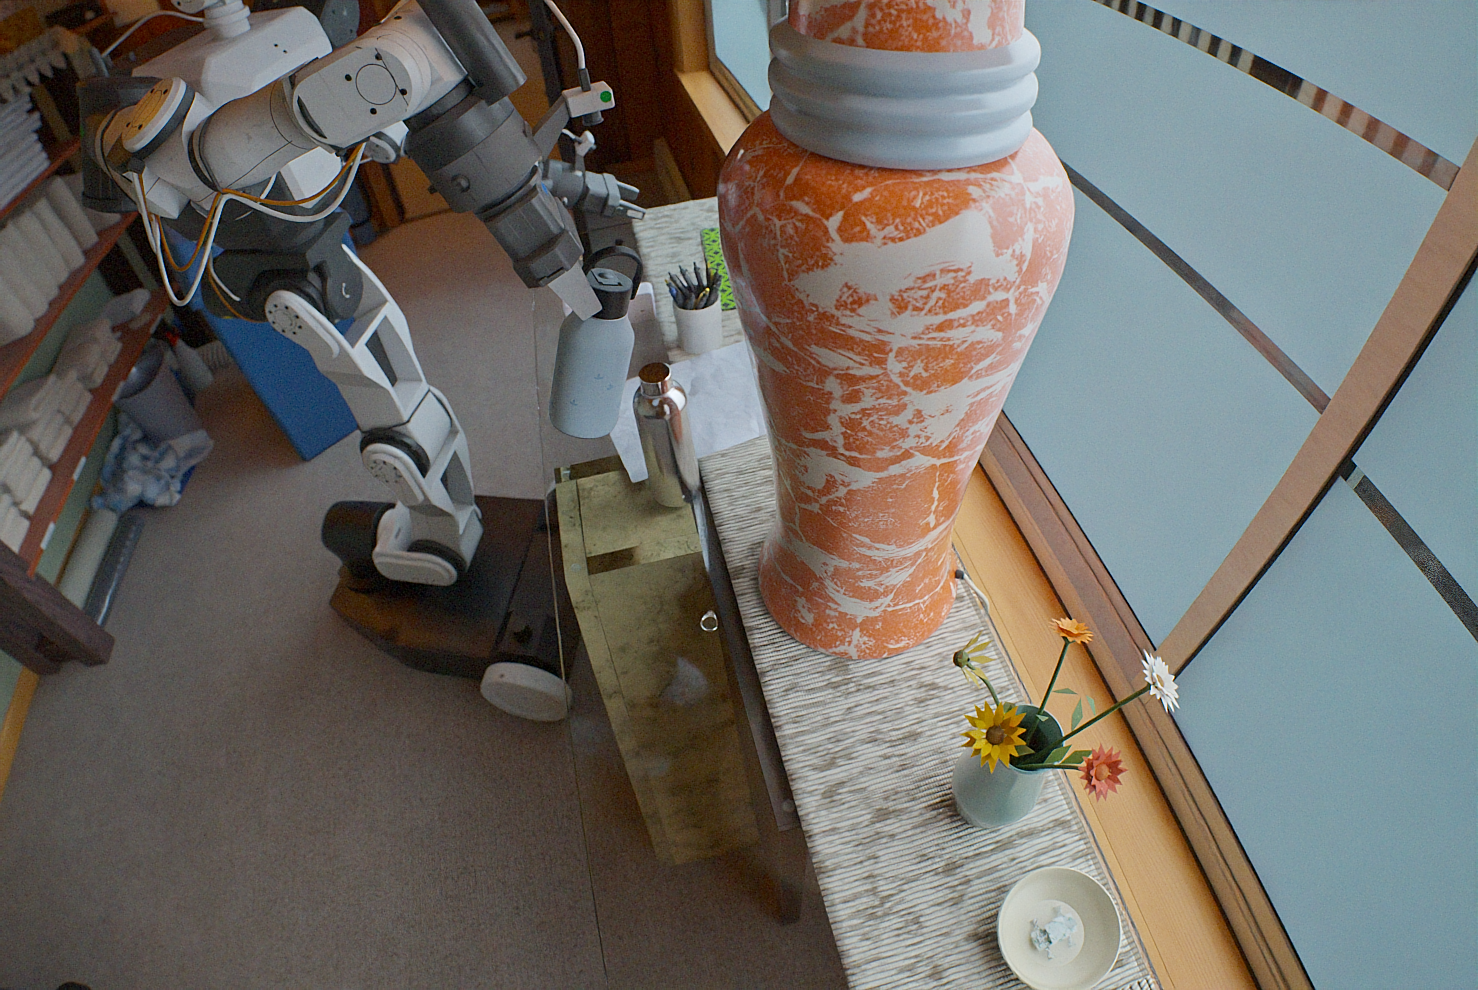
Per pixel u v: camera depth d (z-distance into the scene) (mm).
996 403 575
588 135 1277
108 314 2271
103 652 1724
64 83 1812
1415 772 405
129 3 2227
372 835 1425
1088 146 711
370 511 1589
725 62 2179
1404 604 409
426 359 2546
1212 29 495
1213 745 648
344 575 1678
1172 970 595
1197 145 557
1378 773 440
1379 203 398
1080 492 899
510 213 535
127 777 1506
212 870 1357
